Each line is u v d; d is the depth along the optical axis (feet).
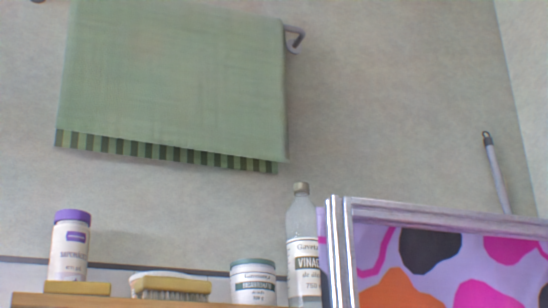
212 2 5.267
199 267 4.346
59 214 3.899
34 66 4.485
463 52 6.114
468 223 2.219
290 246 4.066
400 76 5.699
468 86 5.959
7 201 4.062
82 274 3.801
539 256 2.445
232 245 4.495
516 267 2.369
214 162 4.580
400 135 5.434
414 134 5.494
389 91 5.583
